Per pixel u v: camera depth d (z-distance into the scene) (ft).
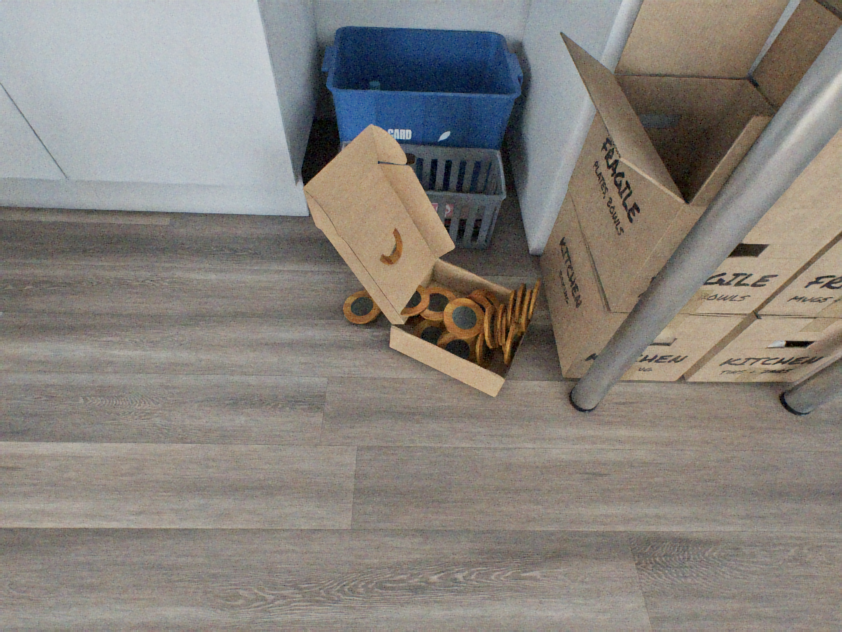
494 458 3.122
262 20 2.904
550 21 3.835
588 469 3.107
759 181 1.699
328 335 3.656
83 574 2.612
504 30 4.691
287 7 3.495
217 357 3.491
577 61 2.413
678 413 3.388
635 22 2.599
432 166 4.521
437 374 3.491
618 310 2.779
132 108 3.357
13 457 2.980
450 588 2.653
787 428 3.356
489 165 4.526
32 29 2.920
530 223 4.284
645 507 2.975
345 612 2.561
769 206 1.775
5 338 3.505
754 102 2.795
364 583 2.648
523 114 4.622
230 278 3.961
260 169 3.797
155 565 2.654
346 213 3.032
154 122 3.449
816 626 2.624
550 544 2.817
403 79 4.951
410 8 4.524
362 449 3.118
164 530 2.765
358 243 3.107
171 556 2.685
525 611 2.603
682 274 2.140
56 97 3.287
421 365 3.531
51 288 3.809
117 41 2.981
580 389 3.231
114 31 2.932
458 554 2.761
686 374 3.544
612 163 2.789
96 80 3.188
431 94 3.852
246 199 4.299
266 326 3.681
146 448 3.055
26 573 2.602
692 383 3.546
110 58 3.068
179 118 3.423
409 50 4.721
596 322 2.947
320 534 2.792
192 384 3.348
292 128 3.744
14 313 3.645
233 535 2.766
